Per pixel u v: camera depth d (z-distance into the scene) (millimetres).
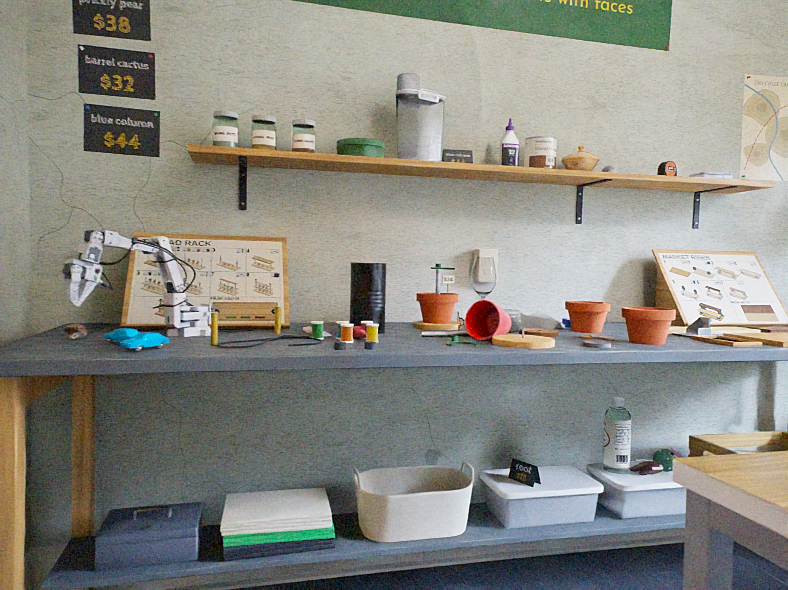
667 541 2331
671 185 2145
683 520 1949
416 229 2052
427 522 1752
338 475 2032
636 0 2206
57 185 1779
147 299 1677
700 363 2360
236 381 1933
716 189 2206
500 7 2081
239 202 1901
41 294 1784
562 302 2202
